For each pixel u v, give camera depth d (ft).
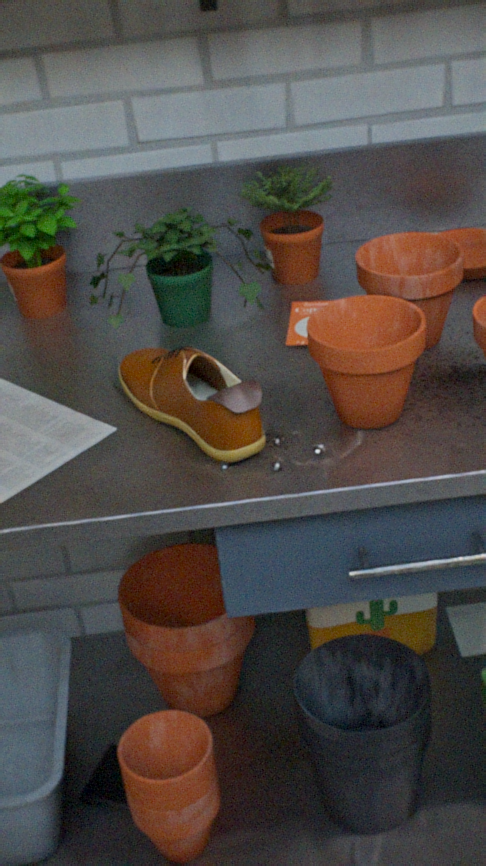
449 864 5.389
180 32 5.218
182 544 6.318
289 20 5.228
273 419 4.426
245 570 4.294
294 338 4.932
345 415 4.294
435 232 5.727
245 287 4.895
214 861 5.520
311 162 5.501
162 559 6.307
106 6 5.130
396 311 4.322
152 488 4.118
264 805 5.767
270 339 4.961
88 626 7.013
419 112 5.501
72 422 4.537
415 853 5.456
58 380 4.831
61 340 5.130
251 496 4.023
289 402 4.519
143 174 5.468
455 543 4.306
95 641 6.878
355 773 5.216
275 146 5.524
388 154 5.510
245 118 5.438
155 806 5.178
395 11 5.244
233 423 4.099
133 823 5.749
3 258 5.317
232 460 4.170
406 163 5.541
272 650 6.678
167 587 6.360
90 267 5.695
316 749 5.270
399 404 4.269
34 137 5.412
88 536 4.031
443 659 6.494
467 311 5.010
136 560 6.774
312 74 5.365
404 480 4.021
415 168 5.558
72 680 6.623
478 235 5.515
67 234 5.594
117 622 7.015
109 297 5.450
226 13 5.181
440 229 5.737
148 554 6.272
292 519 4.186
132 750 5.362
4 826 5.376
